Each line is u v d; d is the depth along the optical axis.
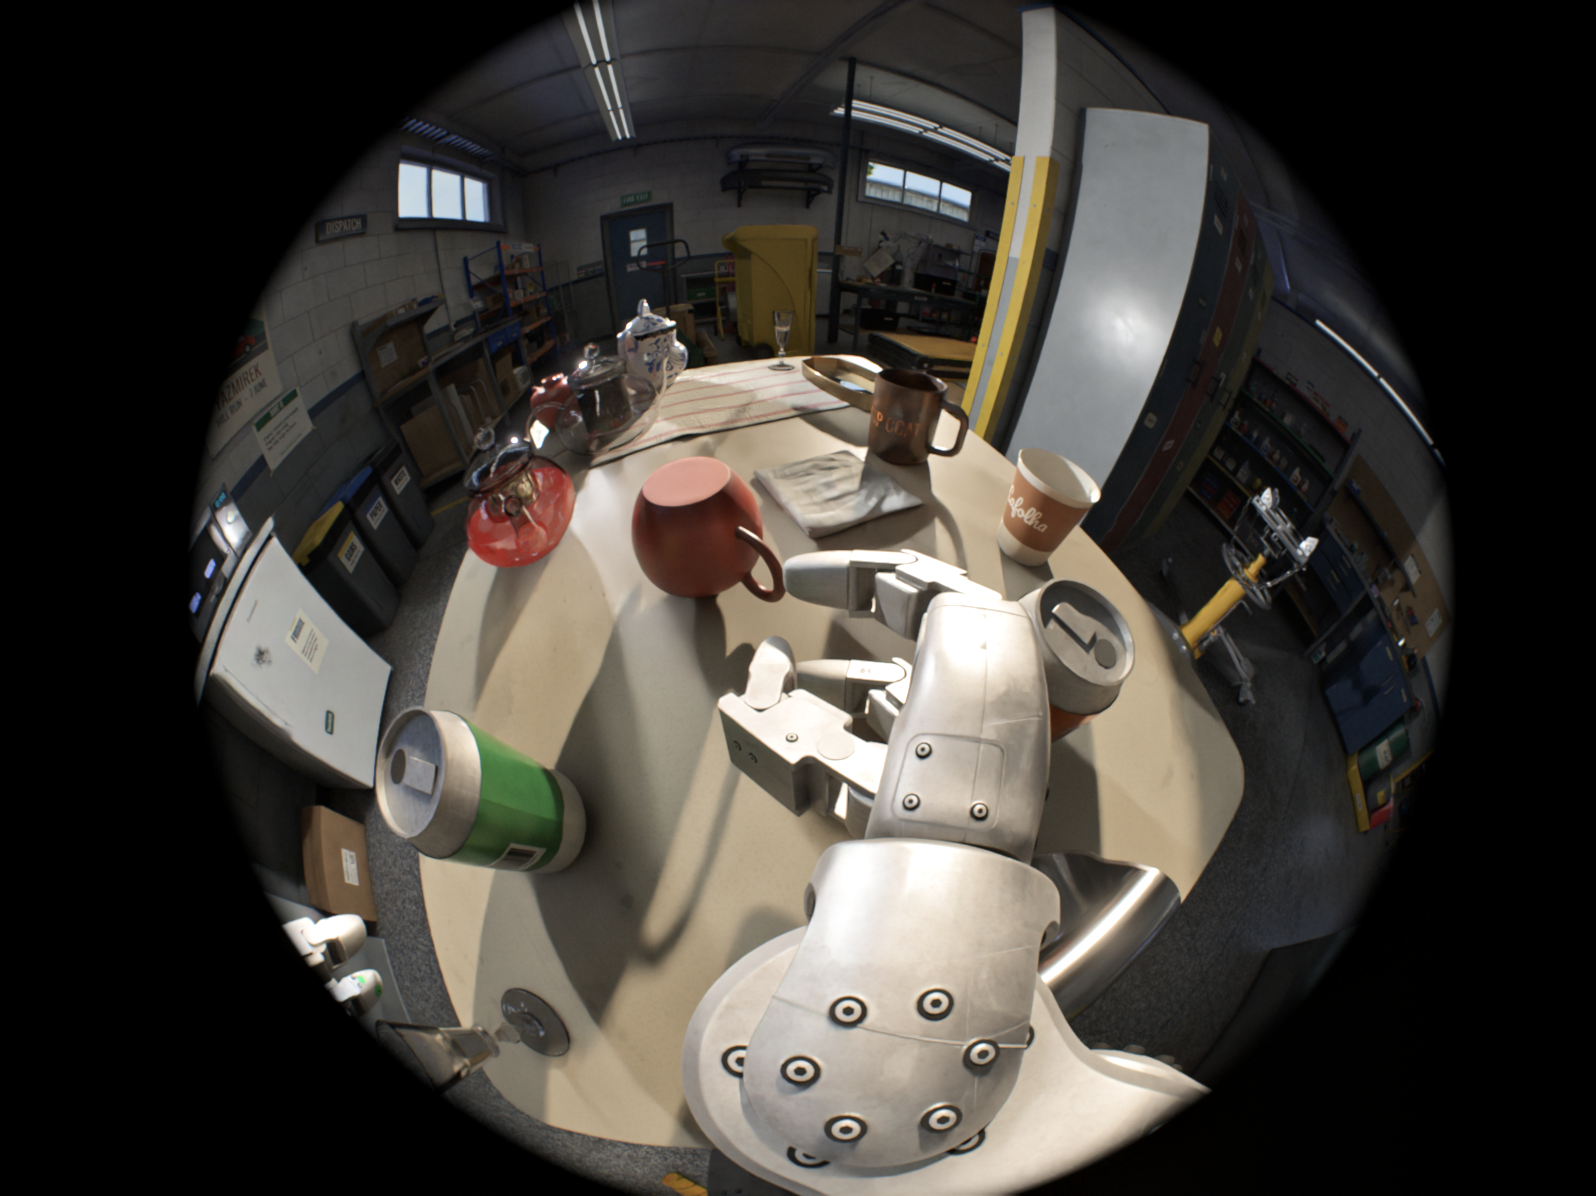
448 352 1.172
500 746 0.110
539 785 0.121
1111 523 1.116
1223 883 0.435
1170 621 1.105
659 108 1.350
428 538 1.323
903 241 4.459
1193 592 1.381
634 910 0.129
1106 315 0.630
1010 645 0.082
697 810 0.173
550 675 0.214
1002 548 0.321
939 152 2.949
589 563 0.284
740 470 0.381
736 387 0.552
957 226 4.297
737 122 2.105
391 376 0.942
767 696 0.111
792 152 2.543
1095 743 0.201
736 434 0.436
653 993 0.096
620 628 0.245
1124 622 0.128
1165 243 0.330
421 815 0.057
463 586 0.255
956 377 1.545
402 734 0.073
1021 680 0.073
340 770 0.330
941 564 0.142
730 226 3.607
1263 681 0.980
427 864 0.097
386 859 0.347
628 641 0.239
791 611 0.265
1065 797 0.179
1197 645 1.034
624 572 0.280
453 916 0.082
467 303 1.497
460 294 1.482
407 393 1.190
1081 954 0.056
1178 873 0.122
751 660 0.238
